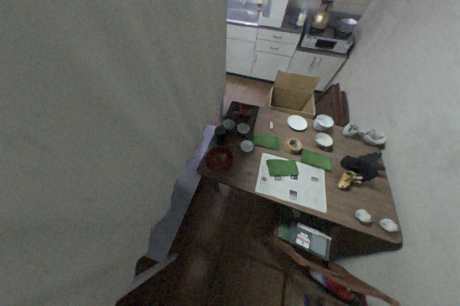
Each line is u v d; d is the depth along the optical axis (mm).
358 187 805
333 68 1946
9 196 190
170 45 404
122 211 391
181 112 579
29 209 210
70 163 256
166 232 1093
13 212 196
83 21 221
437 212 610
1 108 174
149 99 392
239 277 1127
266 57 2116
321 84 2177
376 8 1522
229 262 1177
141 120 372
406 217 711
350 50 1805
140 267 1154
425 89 804
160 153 500
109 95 276
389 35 1211
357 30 1784
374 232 688
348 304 835
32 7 166
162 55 389
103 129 297
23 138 197
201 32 547
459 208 554
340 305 750
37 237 238
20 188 199
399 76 995
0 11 150
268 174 839
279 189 792
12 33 162
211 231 1293
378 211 738
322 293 865
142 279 699
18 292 229
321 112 1777
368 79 1303
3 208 186
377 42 1337
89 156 288
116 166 357
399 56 1045
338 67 1916
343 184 777
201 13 527
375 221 713
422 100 802
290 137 989
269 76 2349
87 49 228
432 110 741
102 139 302
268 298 1066
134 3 286
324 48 1768
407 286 632
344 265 968
